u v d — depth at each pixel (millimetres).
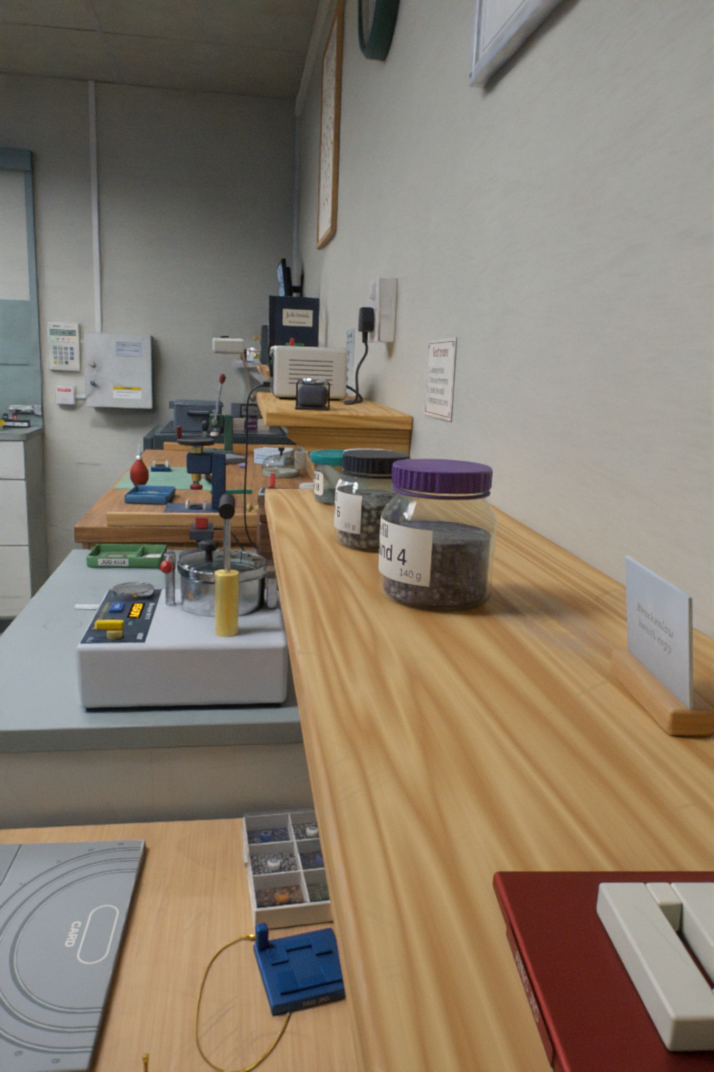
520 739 317
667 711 325
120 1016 681
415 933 208
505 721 333
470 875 232
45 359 3749
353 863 236
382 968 196
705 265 460
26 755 943
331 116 2263
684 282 481
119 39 3031
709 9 458
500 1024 181
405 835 250
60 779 956
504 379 806
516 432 770
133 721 960
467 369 937
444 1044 175
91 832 936
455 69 1001
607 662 404
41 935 754
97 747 949
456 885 228
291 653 431
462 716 336
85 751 953
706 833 258
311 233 3005
